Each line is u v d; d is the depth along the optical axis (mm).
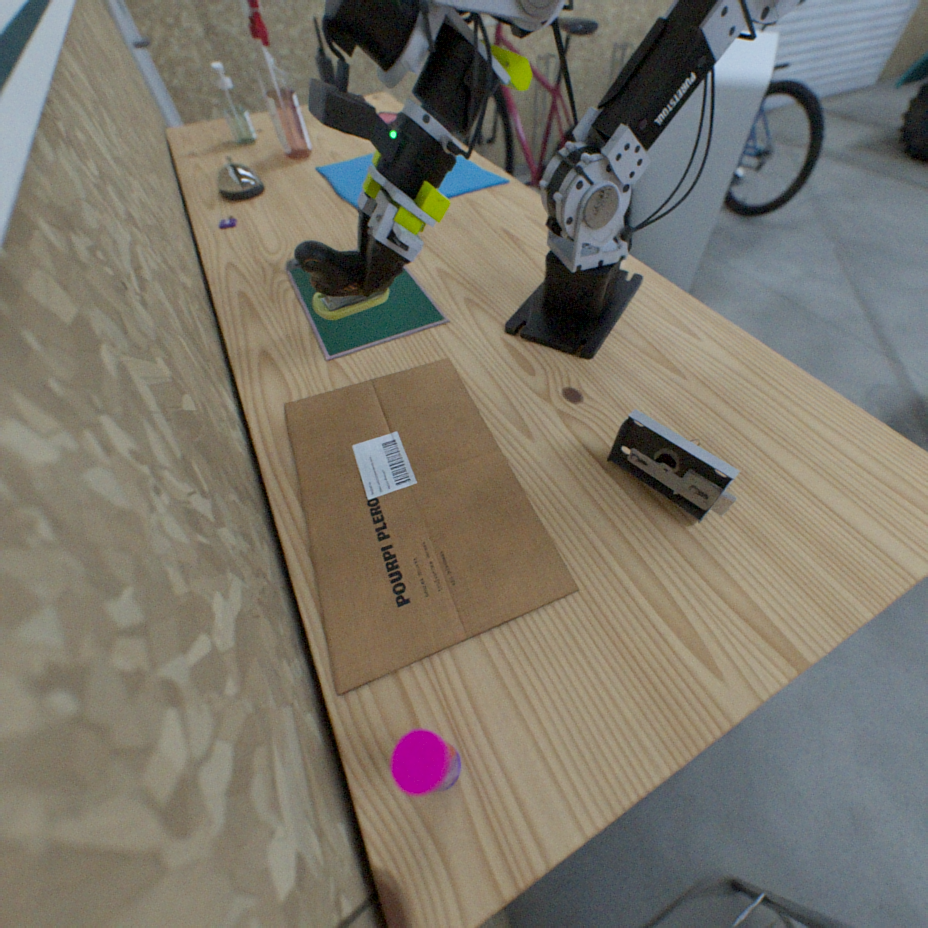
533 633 341
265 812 197
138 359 287
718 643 333
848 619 342
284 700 273
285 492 426
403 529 394
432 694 316
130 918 113
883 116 3859
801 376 512
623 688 316
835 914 881
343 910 227
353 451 451
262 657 269
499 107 2410
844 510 402
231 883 155
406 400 495
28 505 141
